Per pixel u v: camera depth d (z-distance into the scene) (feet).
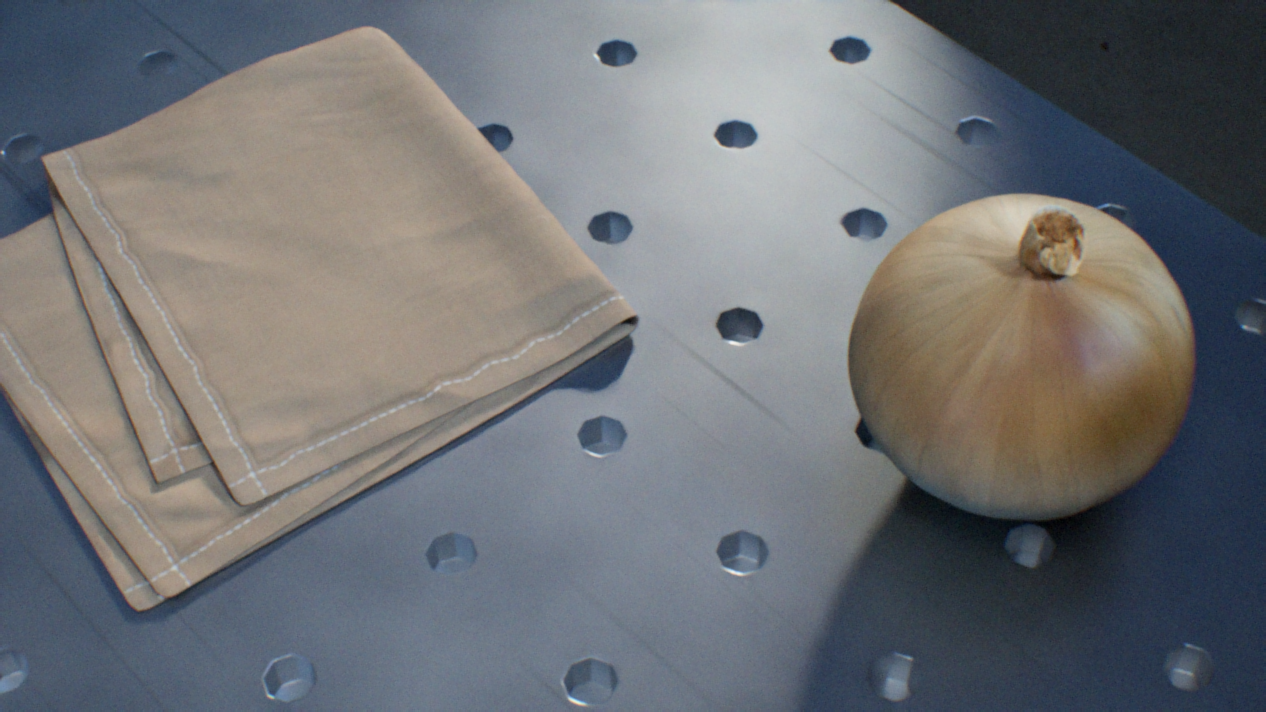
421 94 1.865
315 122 1.873
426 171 1.815
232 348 1.694
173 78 1.953
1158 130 5.819
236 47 1.977
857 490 1.566
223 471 1.607
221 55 1.971
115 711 1.475
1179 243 1.716
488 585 1.532
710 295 1.715
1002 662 1.449
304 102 1.886
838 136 1.835
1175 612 1.464
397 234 1.770
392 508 1.587
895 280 1.467
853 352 1.496
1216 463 1.554
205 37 1.991
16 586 1.558
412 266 1.743
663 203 1.792
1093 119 5.868
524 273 1.719
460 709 1.459
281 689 1.524
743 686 1.454
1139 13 6.177
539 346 1.674
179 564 1.555
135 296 1.742
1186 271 1.693
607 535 1.555
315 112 1.880
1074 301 1.385
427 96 1.862
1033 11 6.213
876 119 1.846
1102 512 1.532
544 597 1.521
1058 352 1.373
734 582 1.517
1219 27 6.110
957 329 1.403
